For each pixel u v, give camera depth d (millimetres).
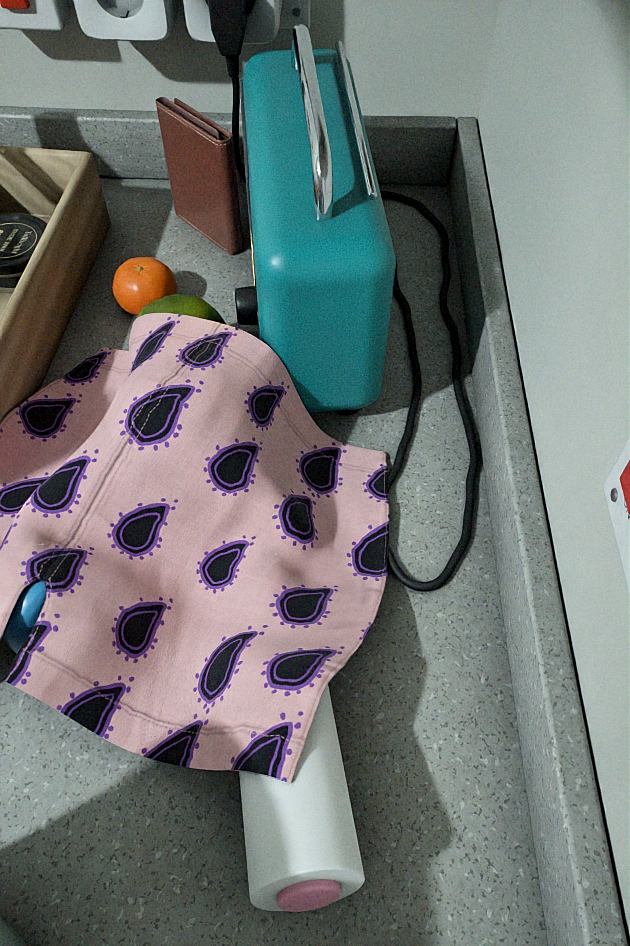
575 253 407
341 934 367
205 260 670
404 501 516
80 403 566
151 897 376
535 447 472
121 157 725
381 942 365
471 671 444
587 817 341
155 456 441
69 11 634
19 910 373
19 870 383
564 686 377
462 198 652
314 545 474
